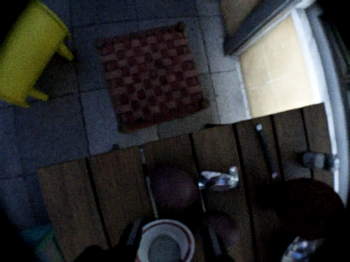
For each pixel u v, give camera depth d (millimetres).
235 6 942
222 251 123
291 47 700
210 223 250
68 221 251
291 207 246
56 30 655
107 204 265
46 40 635
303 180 259
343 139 571
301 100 711
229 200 304
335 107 588
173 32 593
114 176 269
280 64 785
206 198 296
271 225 320
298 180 266
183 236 274
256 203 315
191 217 290
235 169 249
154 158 282
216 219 253
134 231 132
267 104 932
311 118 350
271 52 823
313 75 607
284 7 614
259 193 317
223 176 258
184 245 274
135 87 566
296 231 236
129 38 568
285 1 564
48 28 617
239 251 305
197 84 606
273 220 321
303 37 607
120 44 557
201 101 596
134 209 273
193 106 599
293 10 612
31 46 590
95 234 258
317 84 600
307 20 611
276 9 618
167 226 271
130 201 272
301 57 664
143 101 566
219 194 301
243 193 310
